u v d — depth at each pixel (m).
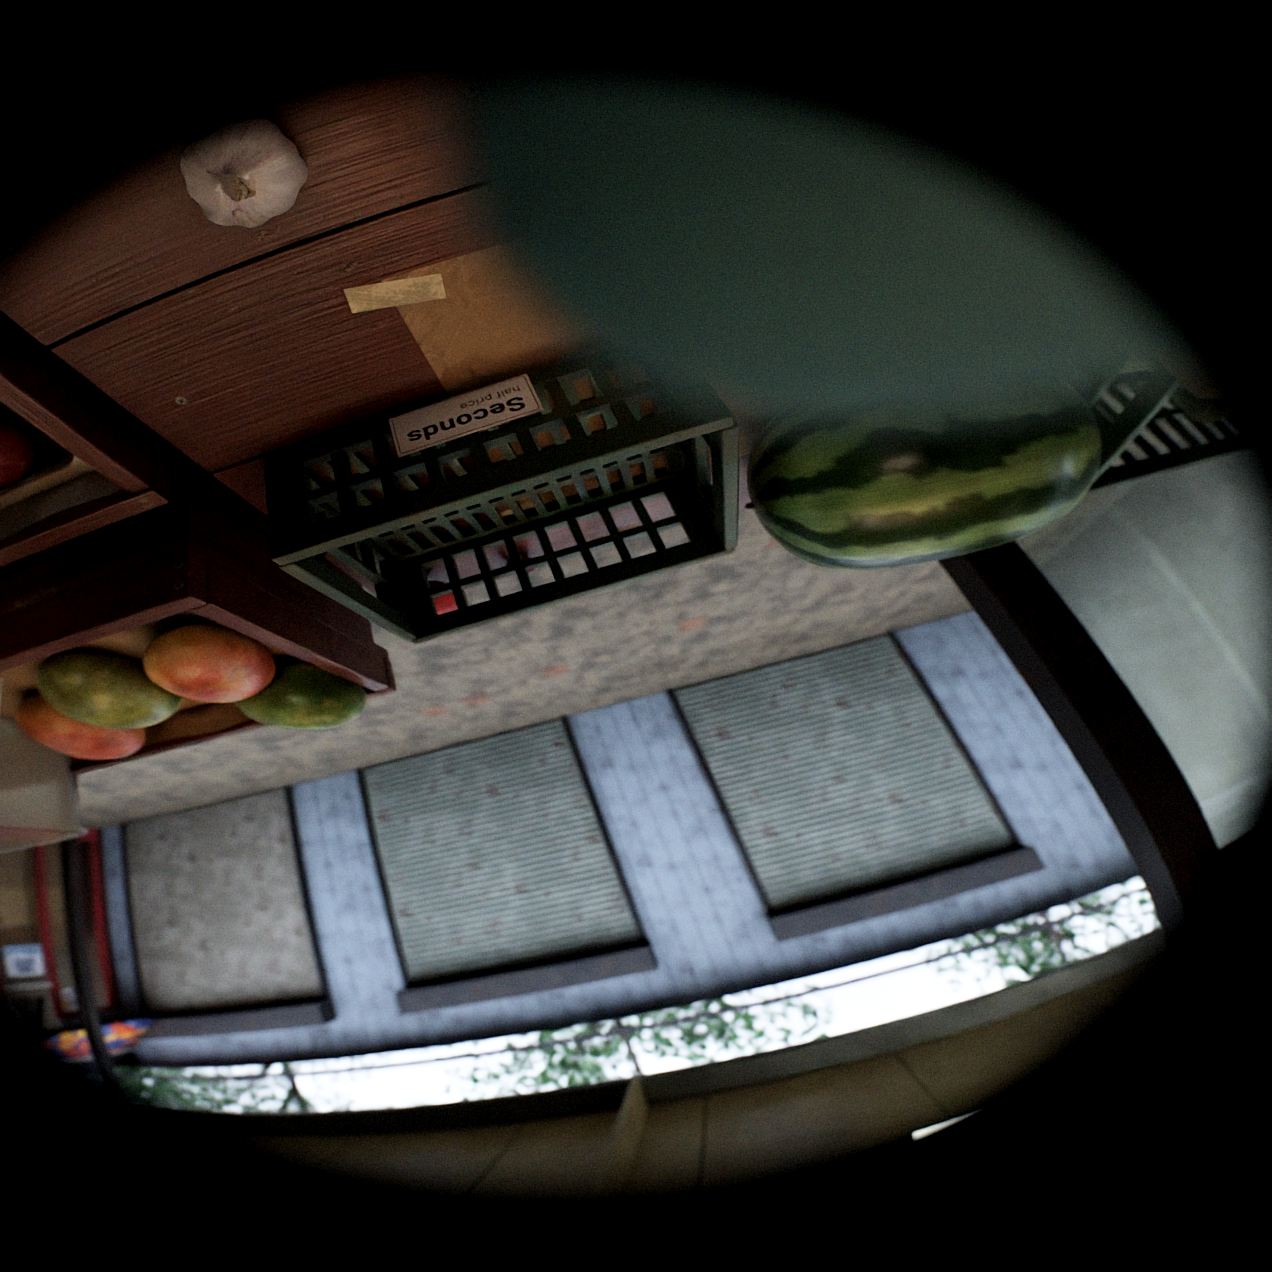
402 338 0.375
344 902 4.658
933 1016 1.699
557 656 3.494
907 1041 1.681
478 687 3.717
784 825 4.270
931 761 4.253
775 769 4.457
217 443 0.422
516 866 4.514
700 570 2.790
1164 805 0.506
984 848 3.928
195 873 4.966
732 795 4.440
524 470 0.376
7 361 0.296
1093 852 3.769
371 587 0.670
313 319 0.346
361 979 4.367
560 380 0.413
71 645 0.415
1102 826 3.828
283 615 0.503
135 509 0.408
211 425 0.404
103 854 5.272
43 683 0.483
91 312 0.300
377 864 4.697
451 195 0.292
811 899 4.018
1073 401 0.400
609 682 4.274
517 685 3.860
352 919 4.587
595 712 4.948
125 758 0.688
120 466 0.373
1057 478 0.410
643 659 3.927
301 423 0.424
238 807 5.165
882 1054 1.680
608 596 2.839
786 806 4.325
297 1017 4.136
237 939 4.644
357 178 0.270
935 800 4.129
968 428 0.404
